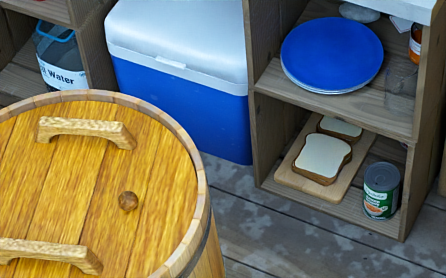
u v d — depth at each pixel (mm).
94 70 2310
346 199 2255
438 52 1823
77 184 1575
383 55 2017
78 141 1632
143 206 1539
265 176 2301
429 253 2160
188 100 2252
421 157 2030
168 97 2280
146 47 2181
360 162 2298
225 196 2297
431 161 2154
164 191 1555
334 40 2074
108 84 2393
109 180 1576
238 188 2309
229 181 2324
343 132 2323
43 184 1581
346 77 2003
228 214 2265
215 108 2227
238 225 2244
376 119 1955
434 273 2127
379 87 2012
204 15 2191
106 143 1625
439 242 2176
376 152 2334
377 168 2167
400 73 2028
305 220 2240
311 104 1992
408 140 1930
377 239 2193
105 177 1580
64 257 1442
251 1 1873
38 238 1515
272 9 1987
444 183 2212
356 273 2142
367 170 2166
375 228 2199
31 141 1639
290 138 2374
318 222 2233
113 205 1544
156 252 1484
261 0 1917
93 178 1581
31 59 2610
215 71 2129
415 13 1638
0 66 2577
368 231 2208
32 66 2593
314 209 2252
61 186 1575
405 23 2117
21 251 1449
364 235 2202
